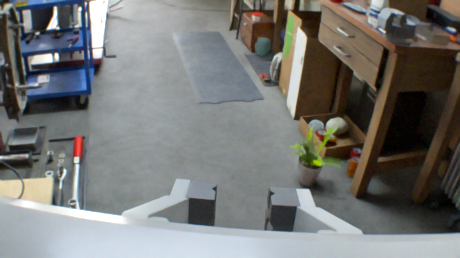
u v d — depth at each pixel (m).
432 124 2.534
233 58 3.585
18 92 1.317
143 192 2.053
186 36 3.991
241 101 2.939
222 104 2.882
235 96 2.985
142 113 2.706
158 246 0.083
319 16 2.911
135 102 2.824
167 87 3.045
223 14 4.734
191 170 2.238
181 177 2.181
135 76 3.173
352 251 0.085
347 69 2.535
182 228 0.092
